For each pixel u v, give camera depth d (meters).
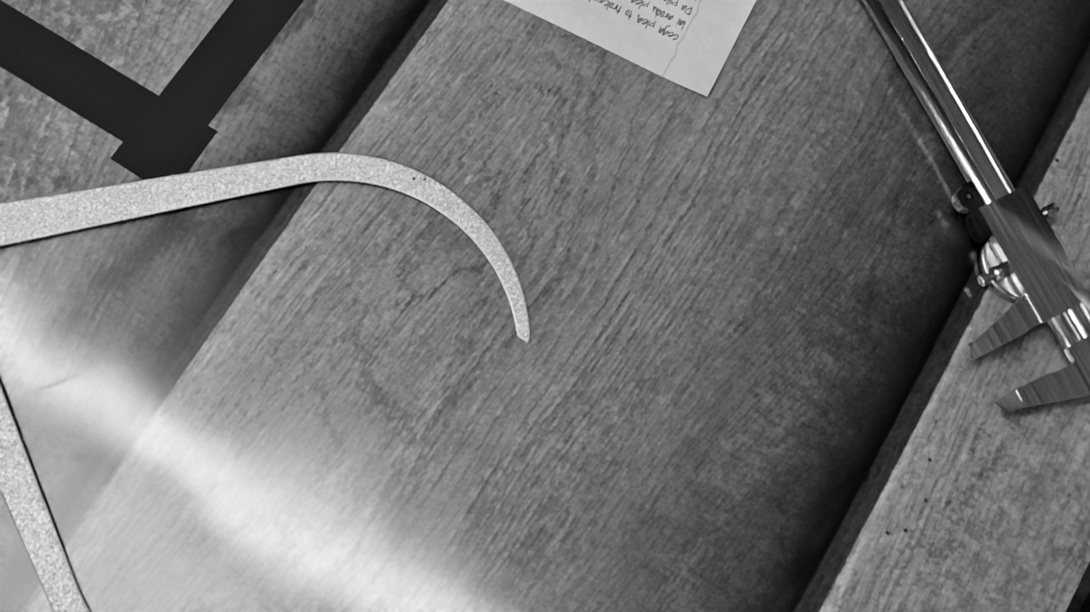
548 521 0.608
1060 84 0.688
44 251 0.619
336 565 0.595
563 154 0.654
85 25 0.649
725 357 0.635
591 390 0.625
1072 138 0.681
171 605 0.584
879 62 0.682
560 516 0.610
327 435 0.609
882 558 0.618
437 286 0.631
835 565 0.615
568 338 0.631
